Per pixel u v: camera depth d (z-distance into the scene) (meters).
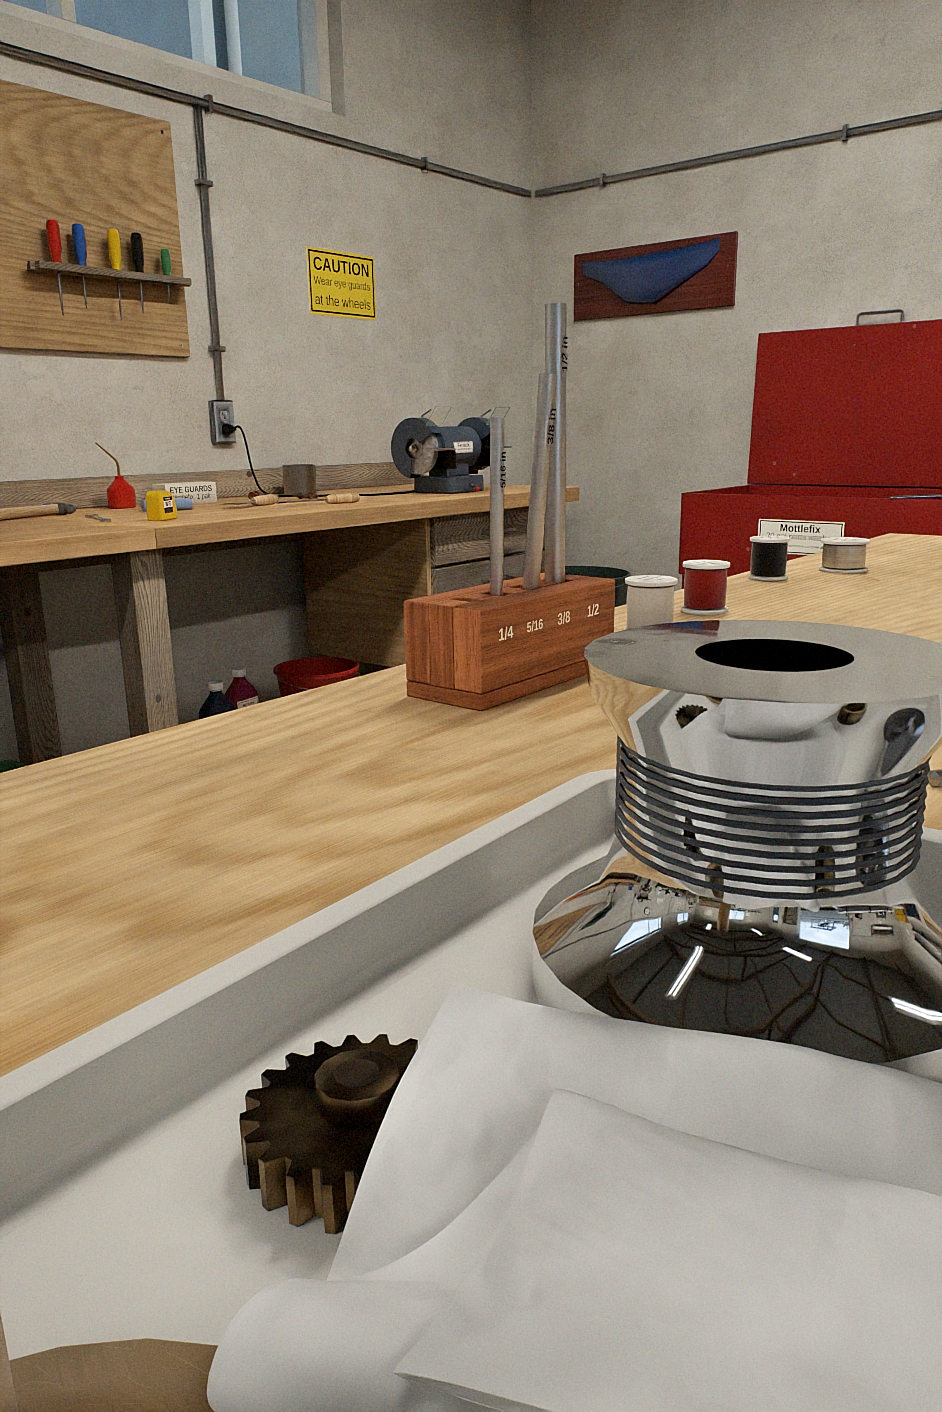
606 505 4.028
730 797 0.276
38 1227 0.237
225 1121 0.272
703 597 1.009
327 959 0.323
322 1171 0.233
